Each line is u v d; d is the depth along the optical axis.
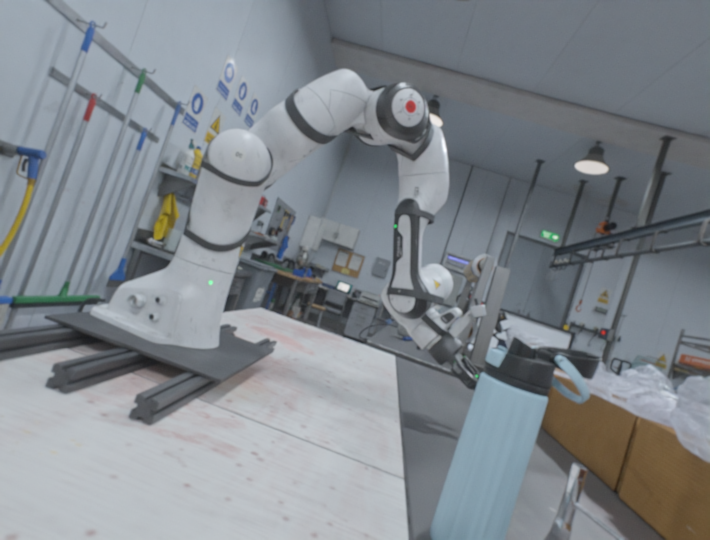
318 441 0.581
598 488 0.807
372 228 8.192
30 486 0.325
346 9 4.668
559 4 3.635
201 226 0.699
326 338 1.488
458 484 0.422
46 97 1.877
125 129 2.252
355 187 8.281
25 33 1.716
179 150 2.943
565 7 3.646
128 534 0.308
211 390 0.634
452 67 5.075
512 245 6.762
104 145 2.274
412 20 4.472
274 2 3.577
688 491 0.650
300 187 6.100
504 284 1.953
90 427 0.427
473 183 8.069
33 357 0.545
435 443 0.741
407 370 1.393
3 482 0.321
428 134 0.818
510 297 7.909
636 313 7.624
